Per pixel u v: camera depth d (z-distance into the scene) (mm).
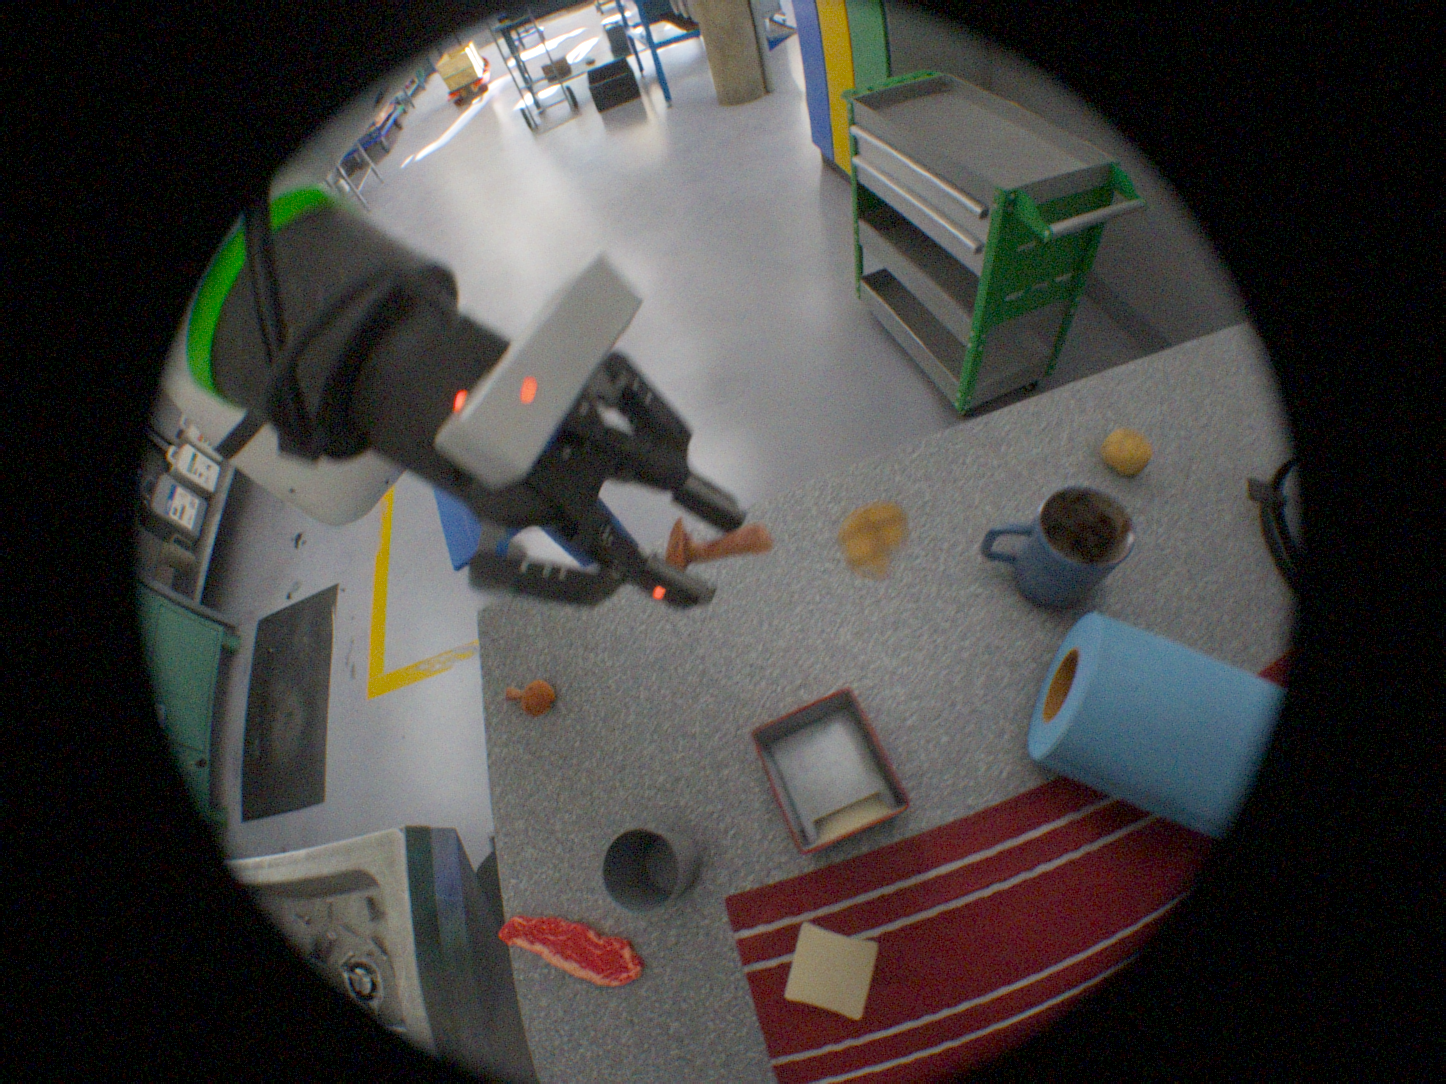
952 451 560
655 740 492
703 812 452
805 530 559
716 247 2398
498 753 523
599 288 175
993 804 399
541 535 1819
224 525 2417
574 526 242
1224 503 457
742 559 561
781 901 403
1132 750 302
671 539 253
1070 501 424
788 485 1669
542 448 158
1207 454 484
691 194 2715
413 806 1457
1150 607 435
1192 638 413
